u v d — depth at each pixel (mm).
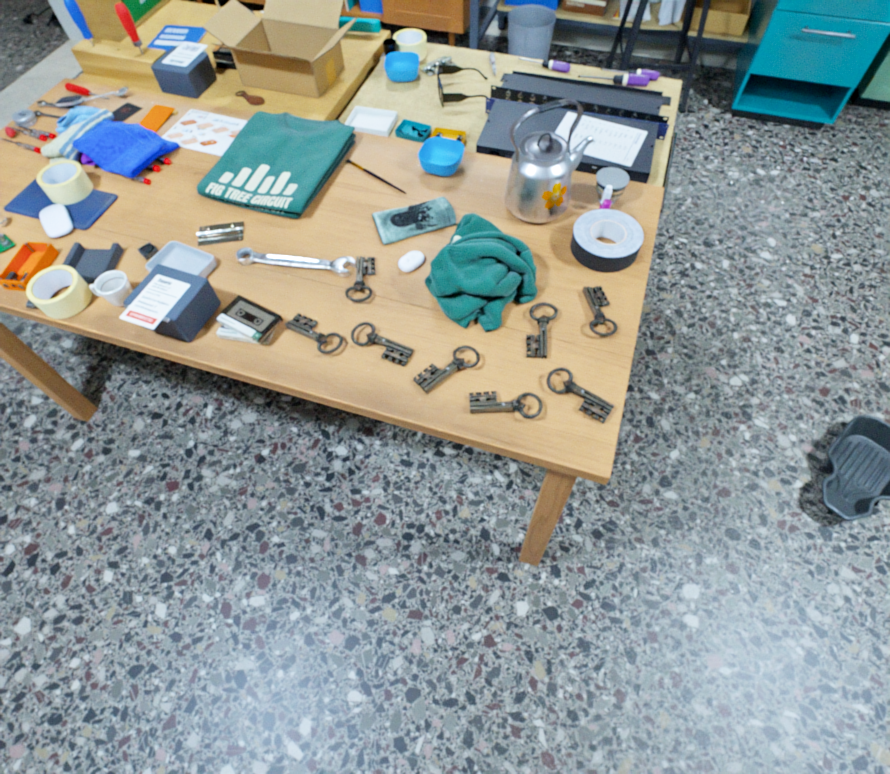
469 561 1613
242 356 1062
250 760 1369
